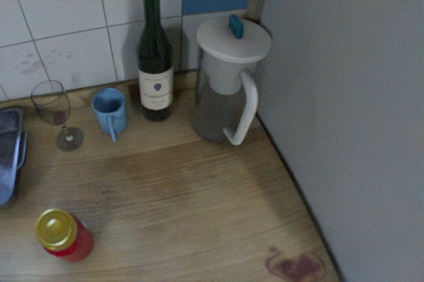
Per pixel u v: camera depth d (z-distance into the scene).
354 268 0.255
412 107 0.186
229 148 0.487
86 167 0.482
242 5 0.494
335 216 0.315
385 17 0.208
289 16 0.396
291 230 0.344
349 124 0.289
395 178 0.207
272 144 0.518
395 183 0.206
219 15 0.504
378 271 0.208
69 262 0.343
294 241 0.329
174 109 0.580
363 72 0.256
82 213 0.410
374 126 0.244
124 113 0.516
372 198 0.242
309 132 0.385
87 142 0.529
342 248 0.289
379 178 0.233
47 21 0.450
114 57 0.535
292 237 0.335
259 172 0.438
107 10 0.458
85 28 0.475
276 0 0.424
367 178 0.254
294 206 0.375
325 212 0.341
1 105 0.559
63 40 0.484
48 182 0.459
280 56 0.448
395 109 0.210
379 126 0.235
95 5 0.447
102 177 0.464
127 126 0.554
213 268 0.321
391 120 0.216
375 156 0.242
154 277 0.321
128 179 0.457
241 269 0.313
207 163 0.468
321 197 0.354
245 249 0.336
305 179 0.401
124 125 0.537
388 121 0.221
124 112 0.514
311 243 0.319
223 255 0.335
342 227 0.296
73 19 0.458
